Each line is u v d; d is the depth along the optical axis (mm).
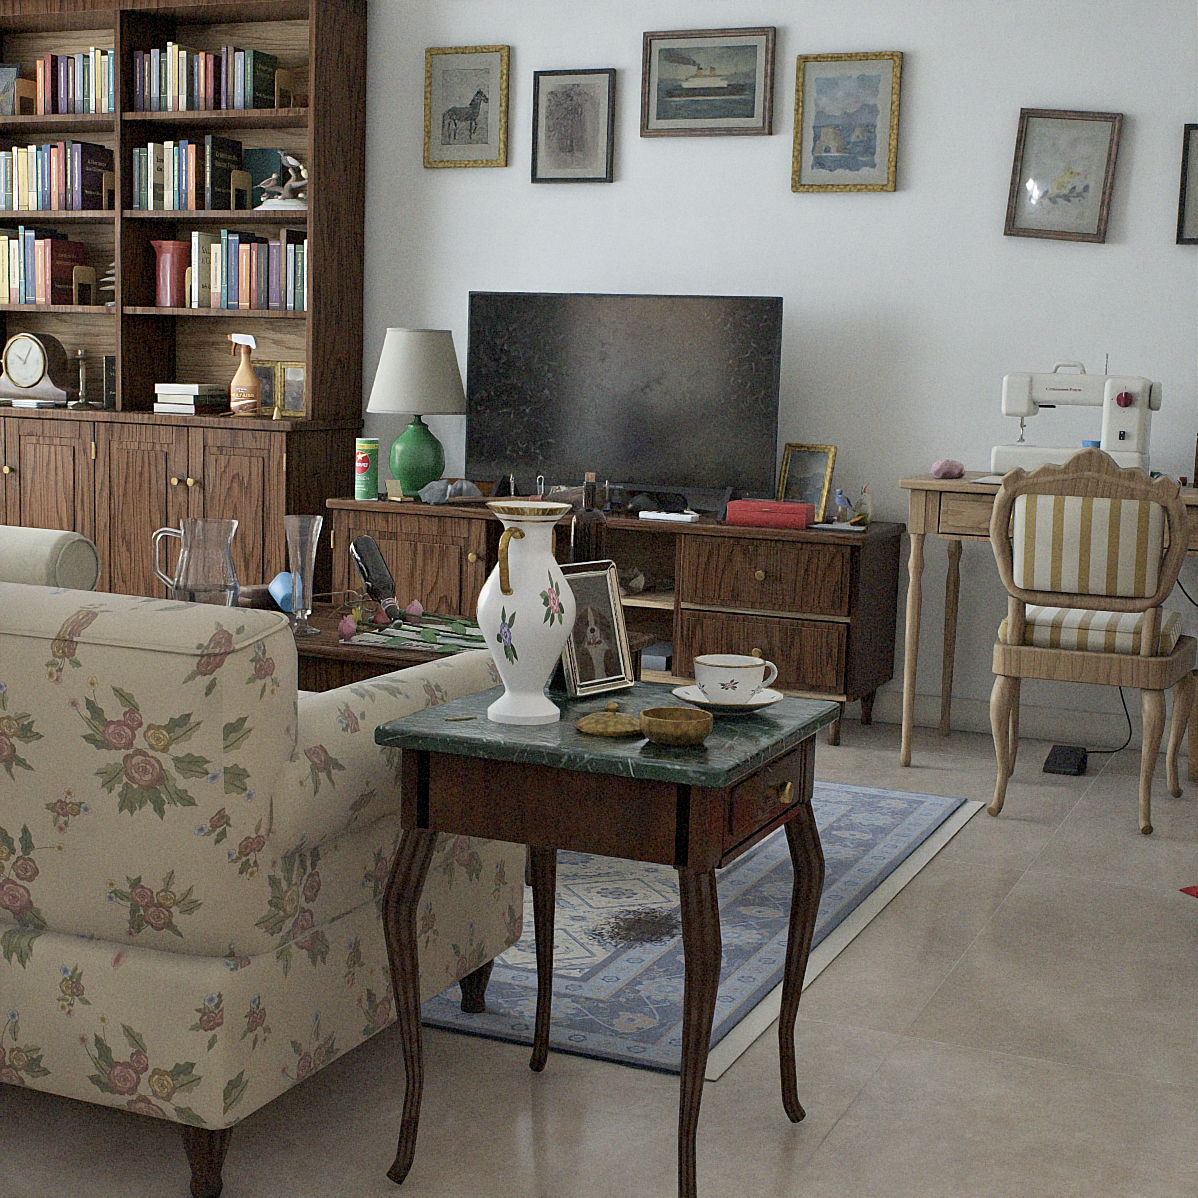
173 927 2137
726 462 5150
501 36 5527
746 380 5101
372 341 5817
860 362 5206
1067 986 3063
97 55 5796
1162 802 4405
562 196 5507
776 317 5047
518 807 2118
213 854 2099
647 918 3336
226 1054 2106
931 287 5104
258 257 5627
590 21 5410
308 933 2257
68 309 5893
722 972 3056
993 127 4989
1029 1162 2377
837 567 4820
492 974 3010
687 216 5360
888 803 4276
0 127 6052
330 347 5640
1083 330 4956
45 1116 2421
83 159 5864
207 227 5982
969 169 5027
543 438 5364
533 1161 2333
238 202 5815
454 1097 2525
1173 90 4798
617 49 5387
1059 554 4042
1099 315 4935
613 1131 2431
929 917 3423
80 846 2156
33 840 2181
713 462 5166
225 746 2065
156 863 2120
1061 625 4131
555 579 2180
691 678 5044
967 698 5193
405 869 2175
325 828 2241
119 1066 2155
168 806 2091
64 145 5868
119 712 2083
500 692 2392
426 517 5285
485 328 5398
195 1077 2113
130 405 5887
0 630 2142
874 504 5237
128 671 2070
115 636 2089
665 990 2960
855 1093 2584
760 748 2105
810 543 4847
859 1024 2855
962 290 5071
